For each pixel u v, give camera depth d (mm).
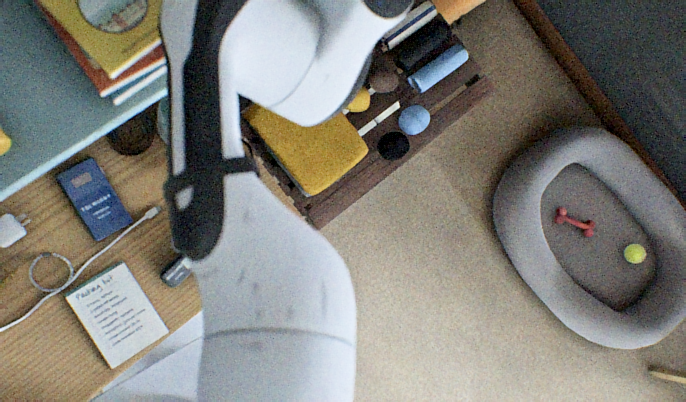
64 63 585
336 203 1398
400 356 1900
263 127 1337
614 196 2101
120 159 1047
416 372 1905
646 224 2071
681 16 1703
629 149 2002
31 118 572
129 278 1020
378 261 1924
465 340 1958
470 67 1531
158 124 1043
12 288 981
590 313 1921
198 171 404
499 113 2101
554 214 2032
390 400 1873
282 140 1344
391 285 1924
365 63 544
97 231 1007
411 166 1996
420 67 1497
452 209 2010
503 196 1935
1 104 567
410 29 1463
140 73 575
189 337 1745
